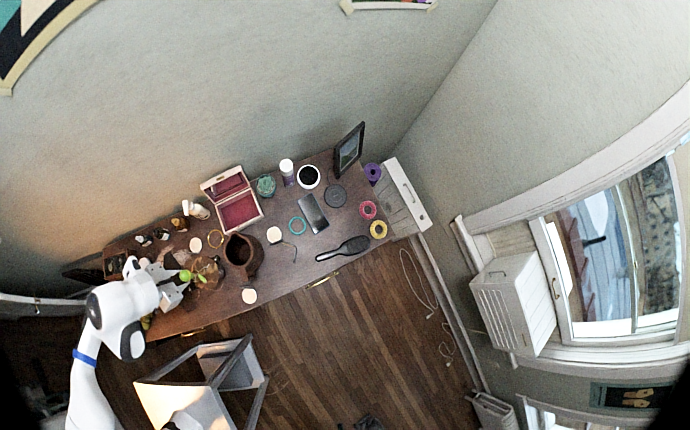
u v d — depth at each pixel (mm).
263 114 612
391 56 652
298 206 890
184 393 465
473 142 947
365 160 1522
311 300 1495
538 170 659
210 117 502
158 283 363
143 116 360
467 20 616
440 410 1212
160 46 272
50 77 119
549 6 390
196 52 334
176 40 285
